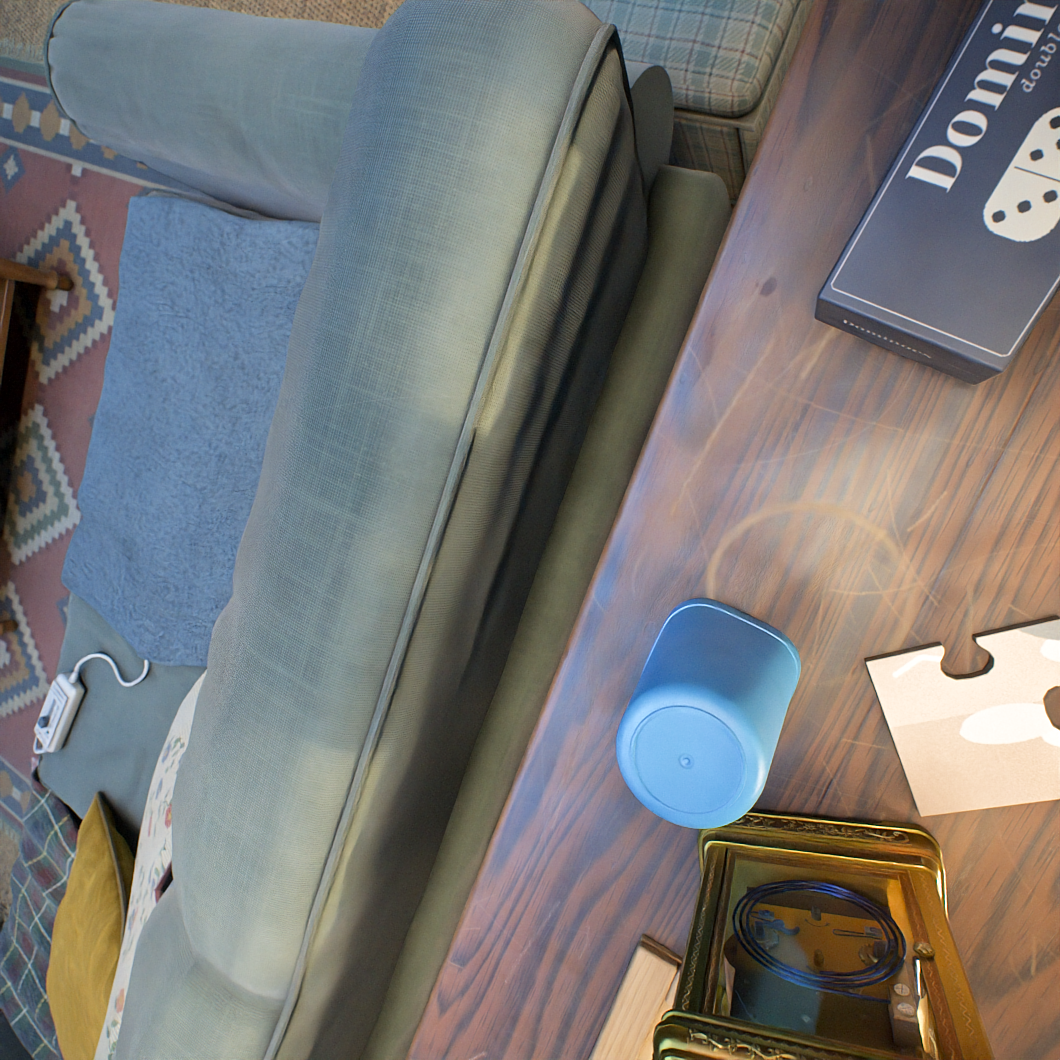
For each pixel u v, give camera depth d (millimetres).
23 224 1753
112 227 1617
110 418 1048
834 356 272
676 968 315
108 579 1073
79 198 1656
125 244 994
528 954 358
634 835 327
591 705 330
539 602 708
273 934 423
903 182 219
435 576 380
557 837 344
